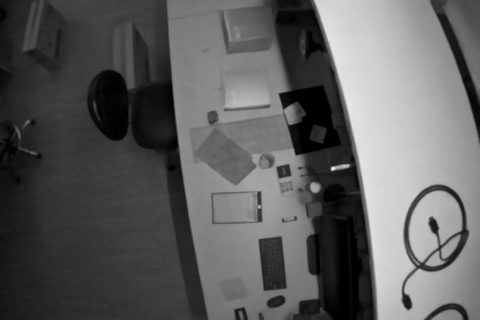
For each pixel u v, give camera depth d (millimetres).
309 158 1309
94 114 1189
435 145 497
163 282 1986
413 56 526
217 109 1337
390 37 531
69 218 2042
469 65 541
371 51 524
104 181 2093
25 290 1925
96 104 1187
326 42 536
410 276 449
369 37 529
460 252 458
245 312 1186
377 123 501
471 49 537
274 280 1208
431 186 478
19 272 1949
